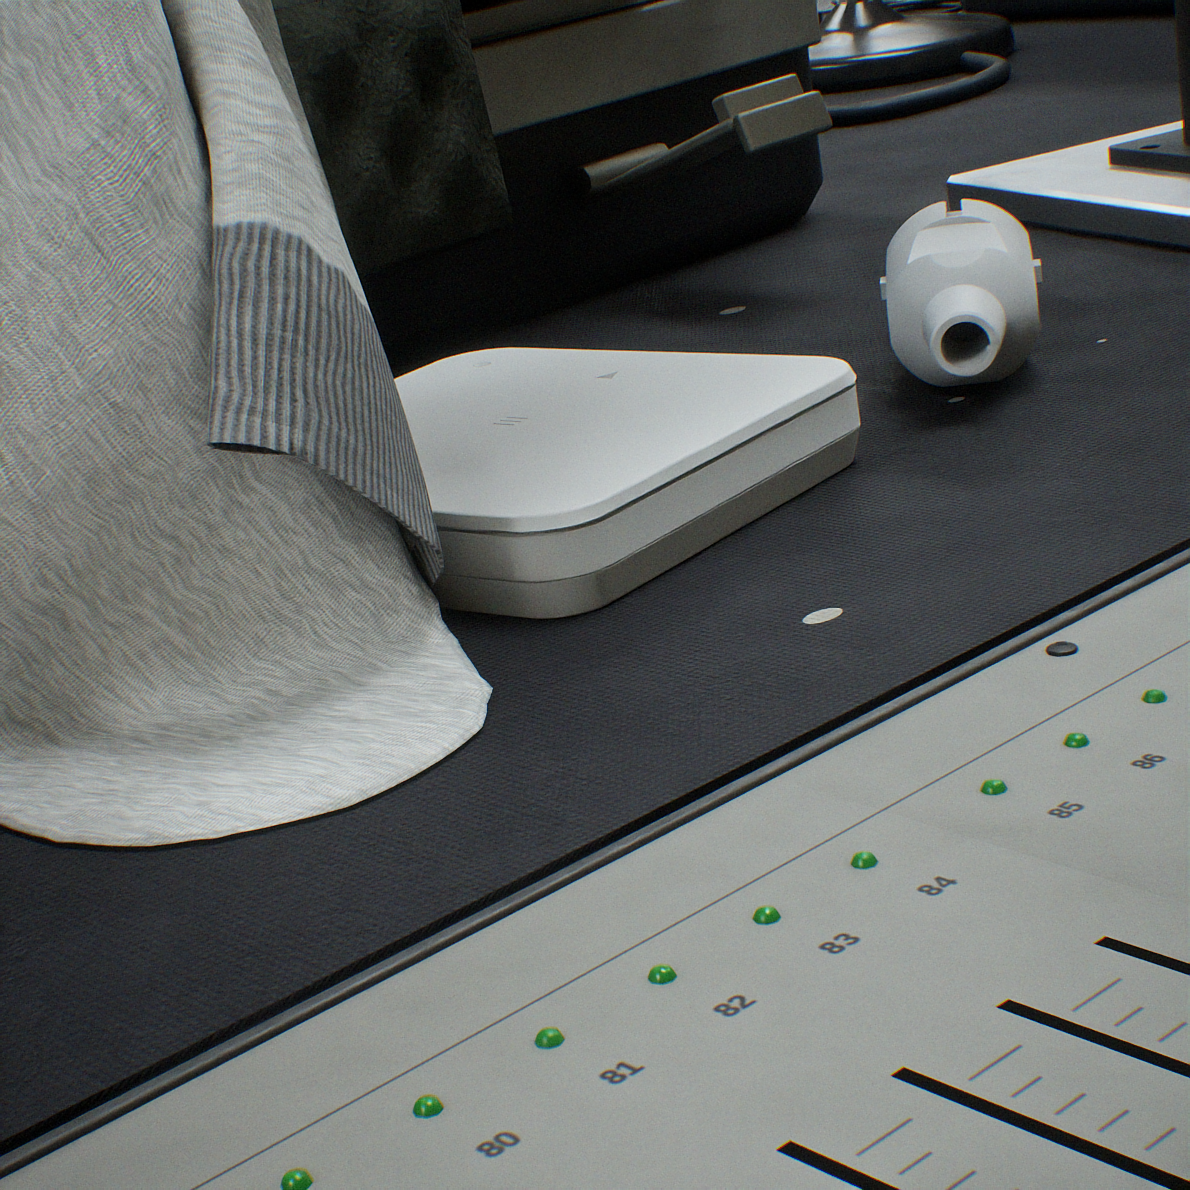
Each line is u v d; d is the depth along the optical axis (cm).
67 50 40.6
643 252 73.2
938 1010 30.3
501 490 47.2
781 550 48.1
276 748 41.2
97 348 40.9
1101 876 33.0
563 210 70.6
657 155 71.6
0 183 40.9
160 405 41.5
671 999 31.4
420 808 38.6
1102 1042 29.4
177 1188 28.7
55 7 40.7
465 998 32.0
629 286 73.7
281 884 36.6
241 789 39.6
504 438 50.8
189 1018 33.0
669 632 44.6
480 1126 29.1
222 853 38.0
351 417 41.4
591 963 32.5
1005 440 53.0
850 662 41.9
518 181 69.2
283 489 43.3
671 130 73.3
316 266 41.3
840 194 83.0
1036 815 35.0
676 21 72.1
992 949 31.6
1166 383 55.4
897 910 32.9
